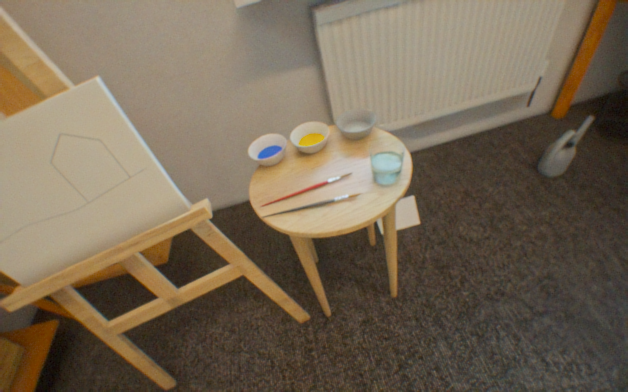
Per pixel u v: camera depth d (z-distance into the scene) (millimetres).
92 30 832
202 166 1303
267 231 1349
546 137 1365
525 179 1223
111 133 455
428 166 1409
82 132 438
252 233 1360
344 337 951
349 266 1131
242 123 1185
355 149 682
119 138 464
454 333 882
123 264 617
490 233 1089
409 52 998
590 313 819
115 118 446
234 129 1198
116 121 449
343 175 617
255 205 625
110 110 438
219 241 682
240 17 900
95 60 895
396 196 556
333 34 906
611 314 800
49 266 530
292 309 947
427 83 1106
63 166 452
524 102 1409
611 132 1227
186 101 1067
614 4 1008
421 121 1240
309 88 1132
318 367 904
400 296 1005
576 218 1043
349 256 1162
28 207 462
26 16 762
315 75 1097
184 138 1179
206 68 995
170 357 1025
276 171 690
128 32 860
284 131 1256
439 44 996
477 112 1397
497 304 910
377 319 968
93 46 865
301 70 1072
